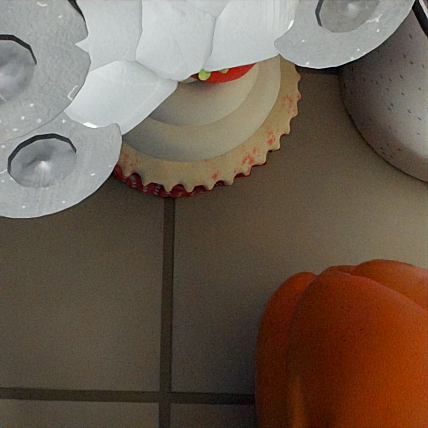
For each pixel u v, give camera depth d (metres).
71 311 0.303
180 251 0.312
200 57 0.092
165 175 0.276
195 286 0.311
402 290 0.253
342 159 0.327
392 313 0.245
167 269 0.311
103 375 0.300
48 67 0.085
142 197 0.315
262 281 0.314
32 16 0.080
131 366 0.302
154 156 0.274
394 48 0.276
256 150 0.281
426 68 0.264
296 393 0.250
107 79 0.089
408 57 0.270
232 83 0.263
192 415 0.301
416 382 0.237
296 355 0.253
